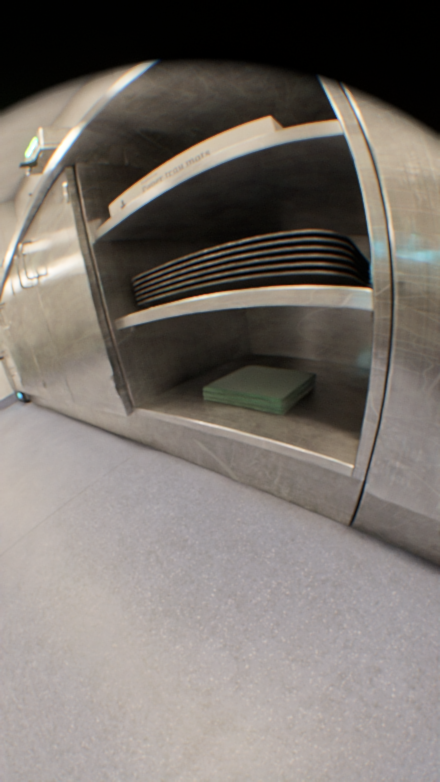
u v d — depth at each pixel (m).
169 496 0.590
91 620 0.367
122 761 0.181
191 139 0.197
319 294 0.217
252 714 0.227
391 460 0.242
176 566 0.437
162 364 0.636
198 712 0.239
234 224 0.405
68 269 0.415
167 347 0.626
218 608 0.362
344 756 0.146
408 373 0.178
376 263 0.145
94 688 0.272
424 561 0.324
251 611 0.348
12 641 0.328
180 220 0.349
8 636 0.336
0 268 1.264
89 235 0.339
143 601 0.389
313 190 0.200
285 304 0.252
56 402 1.316
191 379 0.733
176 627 0.346
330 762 0.146
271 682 0.258
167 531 0.506
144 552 0.472
